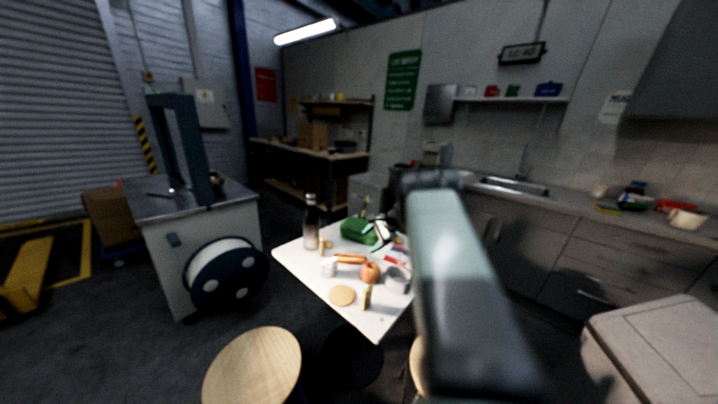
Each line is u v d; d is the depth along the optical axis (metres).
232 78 3.232
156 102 1.249
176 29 2.636
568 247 1.357
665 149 1.348
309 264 0.875
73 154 2.301
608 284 1.247
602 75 1.447
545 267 1.463
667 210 1.295
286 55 3.563
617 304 1.264
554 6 1.512
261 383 0.703
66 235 2.135
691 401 0.548
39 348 1.167
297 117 3.779
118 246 1.773
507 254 1.599
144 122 2.673
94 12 2.140
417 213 0.275
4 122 1.956
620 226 1.163
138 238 1.868
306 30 2.560
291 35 2.754
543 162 1.747
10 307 1.237
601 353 0.768
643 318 0.732
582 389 0.812
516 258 1.566
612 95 1.437
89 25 2.134
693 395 0.553
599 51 1.430
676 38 1.082
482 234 1.681
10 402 0.956
